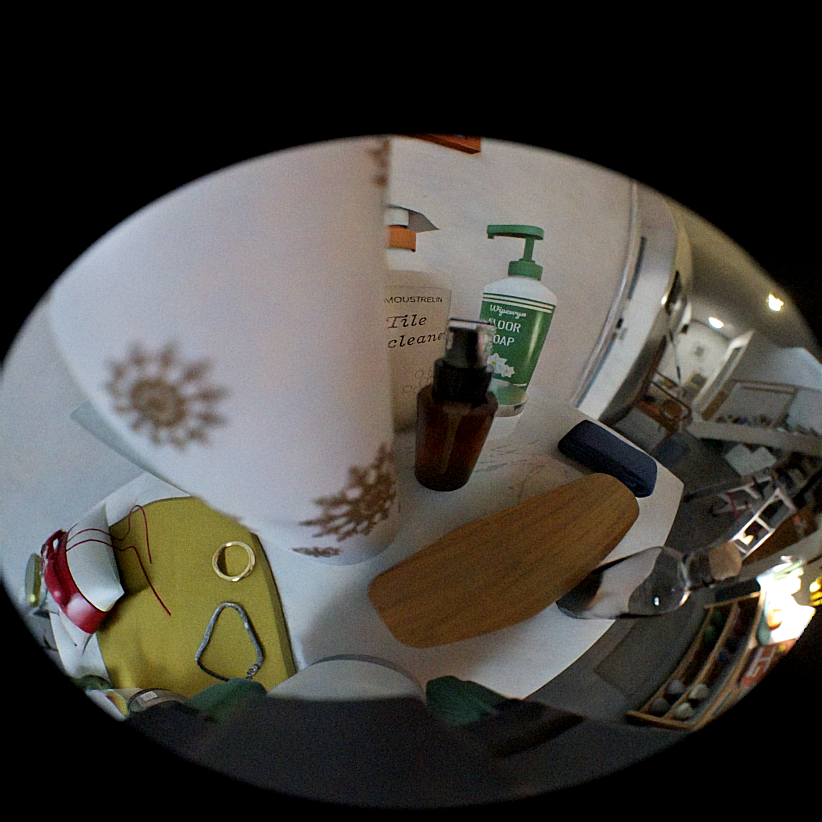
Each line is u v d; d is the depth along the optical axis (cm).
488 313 16.0
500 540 9.3
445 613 7.1
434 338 14.3
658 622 53.3
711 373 218.4
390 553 13.0
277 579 11.2
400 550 13.1
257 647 7.4
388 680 5.5
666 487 16.7
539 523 9.9
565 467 18.2
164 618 7.1
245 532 13.0
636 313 66.6
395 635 6.4
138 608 6.8
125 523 11.6
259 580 10.8
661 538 12.7
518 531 9.6
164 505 13.7
